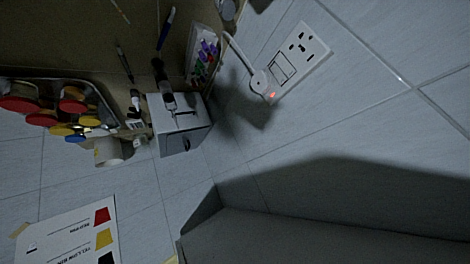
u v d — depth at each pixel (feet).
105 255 1.570
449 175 0.469
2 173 1.522
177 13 0.934
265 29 0.977
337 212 0.808
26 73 0.881
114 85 1.223
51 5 0.680
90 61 0.973
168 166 2.388
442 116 0.460
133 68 1.155
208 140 2.426
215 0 0.921
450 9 0.414
